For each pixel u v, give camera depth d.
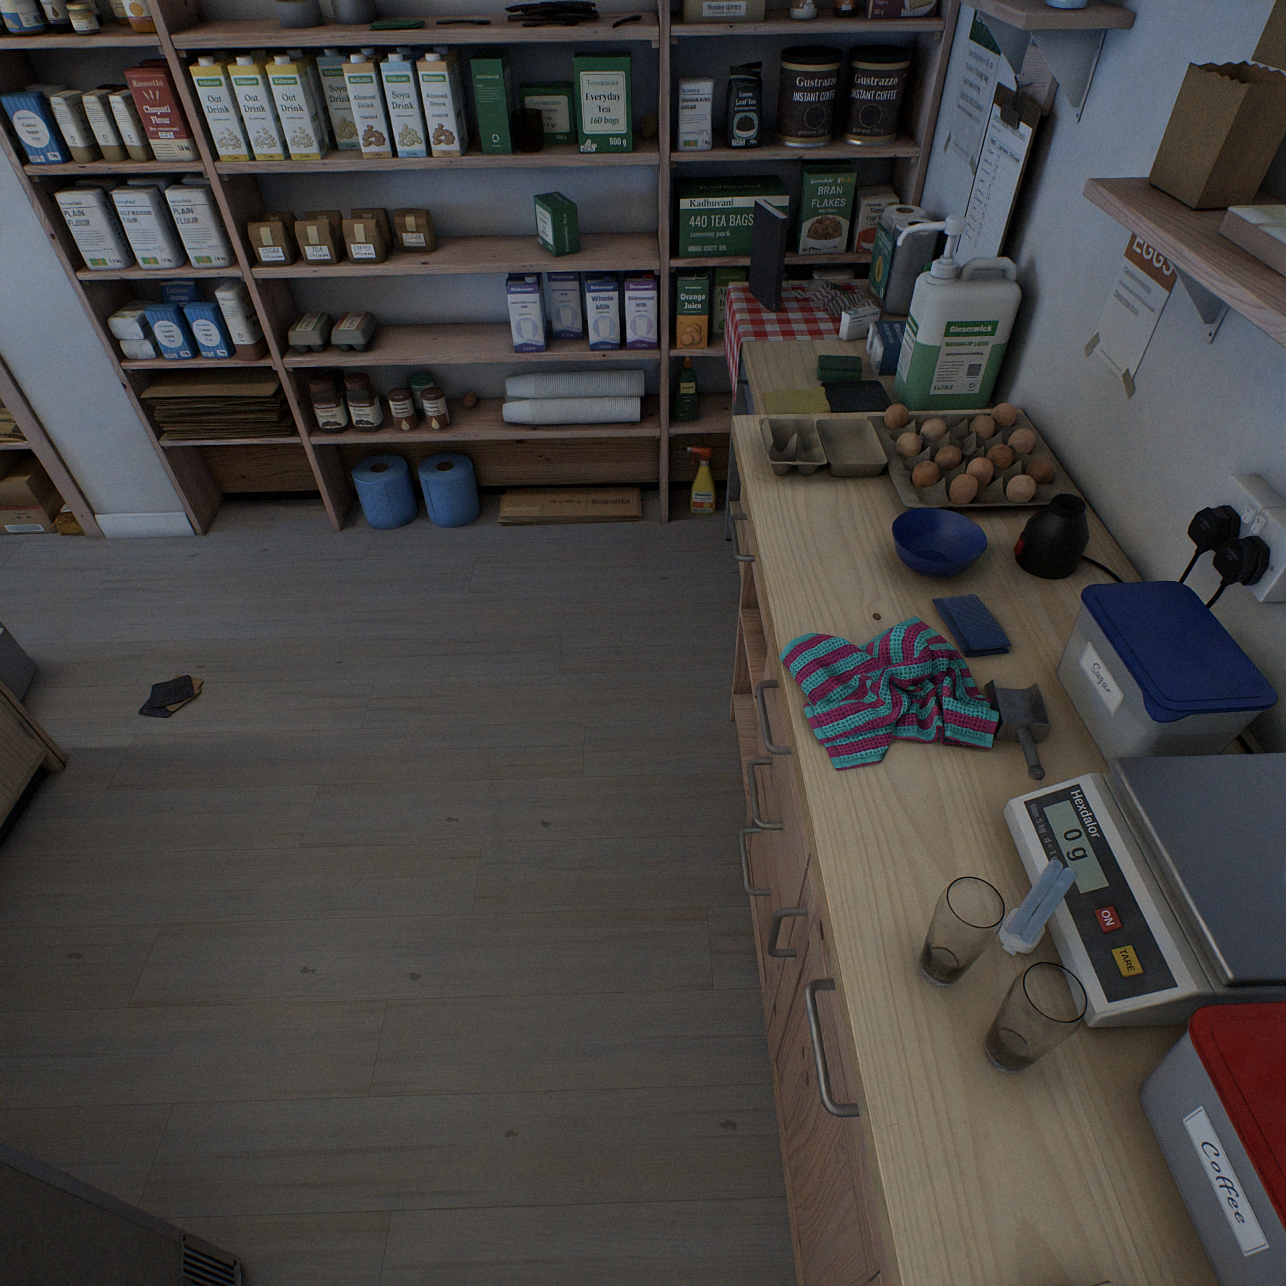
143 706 2.264
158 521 2.789
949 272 1.527
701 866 1.898
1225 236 0.867
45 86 2.023
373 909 1.831
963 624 1.143
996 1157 0.696
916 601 1.206
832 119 2.067
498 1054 1.608
